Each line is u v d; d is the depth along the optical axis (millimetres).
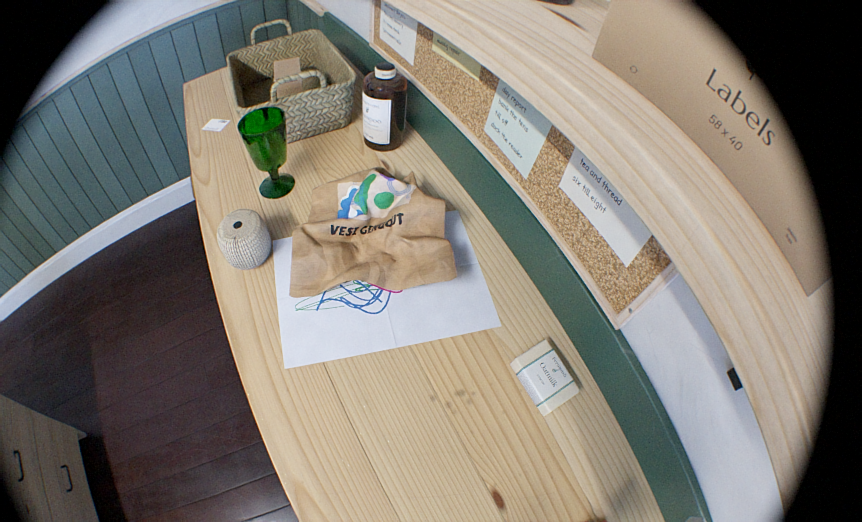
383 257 560
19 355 1351
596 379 504
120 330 1468
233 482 1249
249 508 1213
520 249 568
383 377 504
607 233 392
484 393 501
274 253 577
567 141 385
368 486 444
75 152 1124
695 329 324
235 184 639
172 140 1430
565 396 474
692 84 101
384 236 571
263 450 1311
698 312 313
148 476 1215
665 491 407
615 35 119
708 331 306
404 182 585
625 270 388
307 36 727
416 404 491
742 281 87
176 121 1362
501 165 523
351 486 443
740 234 96
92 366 1382
